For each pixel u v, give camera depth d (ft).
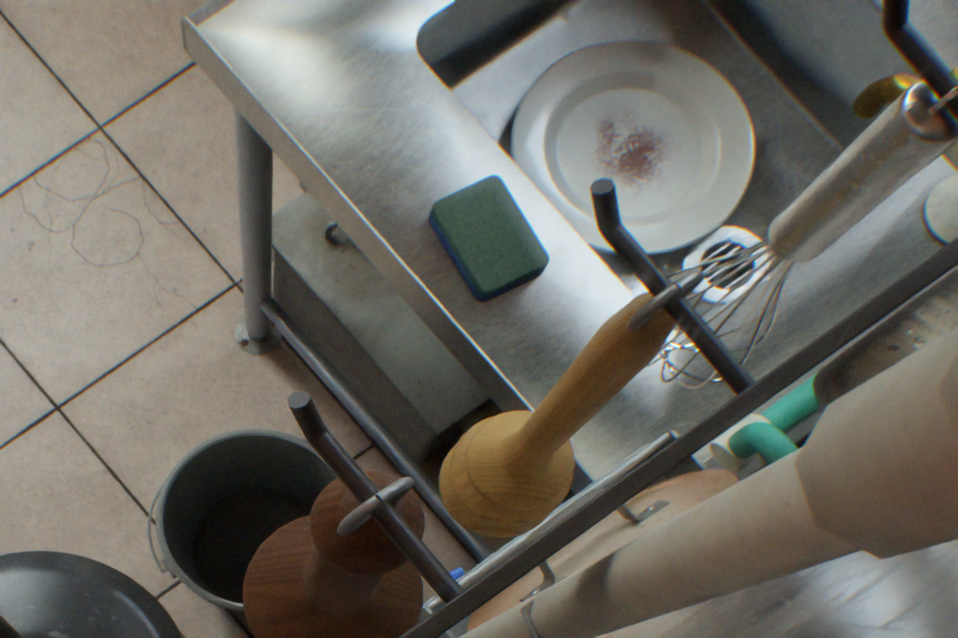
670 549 1.033
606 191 1.246
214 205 7.129
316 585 1.733
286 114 4.103
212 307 7.078
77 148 7.159
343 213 4.133
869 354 2.538
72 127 7.170
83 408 7.031
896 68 4.247
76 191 7.137
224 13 4.133
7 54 7.207
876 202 1.494
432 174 4.084
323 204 4.233
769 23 4.587
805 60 4.568
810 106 4.710
